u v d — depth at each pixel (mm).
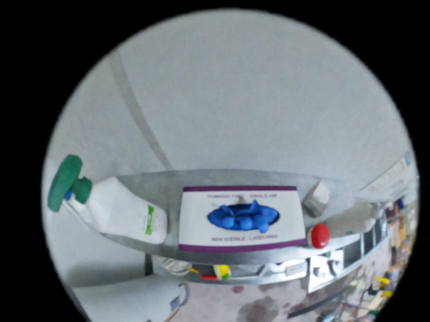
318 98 109
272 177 321
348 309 606
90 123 92
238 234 198
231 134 217
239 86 122
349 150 191
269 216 216
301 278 646
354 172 270
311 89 99
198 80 109
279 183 314
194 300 1132
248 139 228
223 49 62
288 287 1197
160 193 299
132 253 969
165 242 250
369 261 1076
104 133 143
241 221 172
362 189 373
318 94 102
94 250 438
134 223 149
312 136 192
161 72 80
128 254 895
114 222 104
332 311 819
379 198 493
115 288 360
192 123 188
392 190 302
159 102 132
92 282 267
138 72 62
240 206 225
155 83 95
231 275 581
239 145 246
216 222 212
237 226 210
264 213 199
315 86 91
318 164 276
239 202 220
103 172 290
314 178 325
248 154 272
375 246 531
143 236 175
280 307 1068
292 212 213
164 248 244
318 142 203
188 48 53
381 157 143
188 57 68
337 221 211
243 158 287
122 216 121
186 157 281
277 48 51
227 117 179
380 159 153
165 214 264
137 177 322
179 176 320
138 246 239
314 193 271
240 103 151
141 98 112
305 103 128
